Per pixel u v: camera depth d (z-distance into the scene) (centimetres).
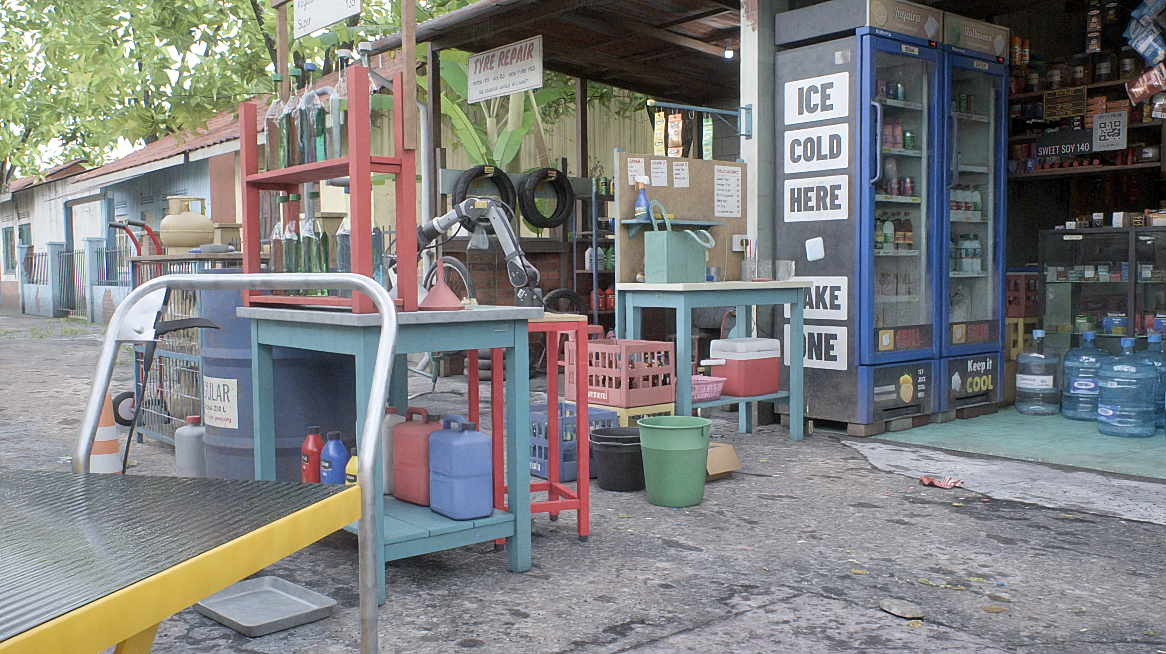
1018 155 696.8
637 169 500.8
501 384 320.6
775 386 522.7
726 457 429.2
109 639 75.7
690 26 796.3
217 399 343.5
